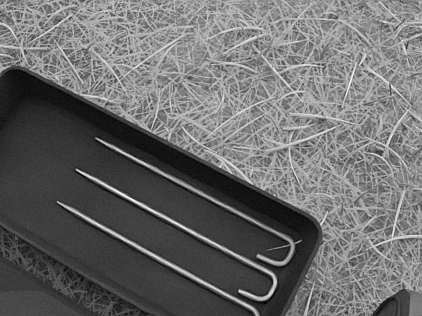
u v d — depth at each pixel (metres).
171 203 0.531
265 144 0.555
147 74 0.578
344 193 0.540
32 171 0.541
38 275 0.522
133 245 0.515
